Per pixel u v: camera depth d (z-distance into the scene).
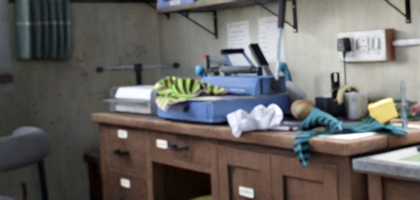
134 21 3.705
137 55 3.710
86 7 3.540
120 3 3.657
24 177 3.321
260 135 2.005
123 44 3.661
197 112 2.326
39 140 2.284
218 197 2.256
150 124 2.575
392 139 1.813
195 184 2.777
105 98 3.589
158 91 2.499
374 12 2.453
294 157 1.933
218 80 2.579
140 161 2.716
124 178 2.846
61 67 3.449
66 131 3.456
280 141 1.928
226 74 2.653
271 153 2.011
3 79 3.243
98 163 3.339
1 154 2.120
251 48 2.699
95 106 3.554
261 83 2.389
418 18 2.291
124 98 3.015
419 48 2.293
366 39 2.421
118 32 3.645
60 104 3.441
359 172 1.762
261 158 2.049
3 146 2.137
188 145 2.400
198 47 3.453
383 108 2.063
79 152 3.494
